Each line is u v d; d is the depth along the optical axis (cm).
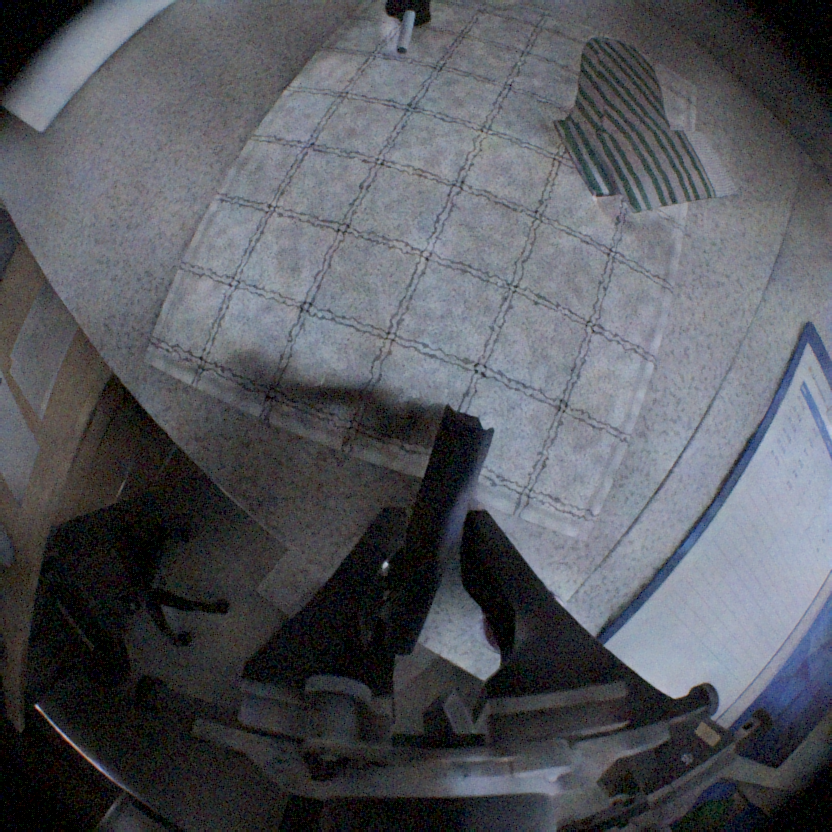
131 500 112.5
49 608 63.6
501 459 19.6
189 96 18.8
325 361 19.4
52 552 109.1
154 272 19.5
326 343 19.3
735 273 19.4
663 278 19.1
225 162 19.2
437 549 12.8
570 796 106.6
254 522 112.5
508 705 7.8
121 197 19.2
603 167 18.3
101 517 112.9
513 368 19.4
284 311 19.2
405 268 19.1
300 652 8.9
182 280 19.1
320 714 6.6
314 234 19.0
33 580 40.3
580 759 6.6
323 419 19.5
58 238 19.3
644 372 19.4
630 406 19.4
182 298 19.2
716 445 20.0
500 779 5.1
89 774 111.2
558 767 5.3
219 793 120.4
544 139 18.7
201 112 18.9
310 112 18.6
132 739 119.2
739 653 20.3
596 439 19.5
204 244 19.0
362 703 7.3
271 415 19.5
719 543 19.8
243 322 19.3
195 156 19.1
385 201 19.0
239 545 112.9
